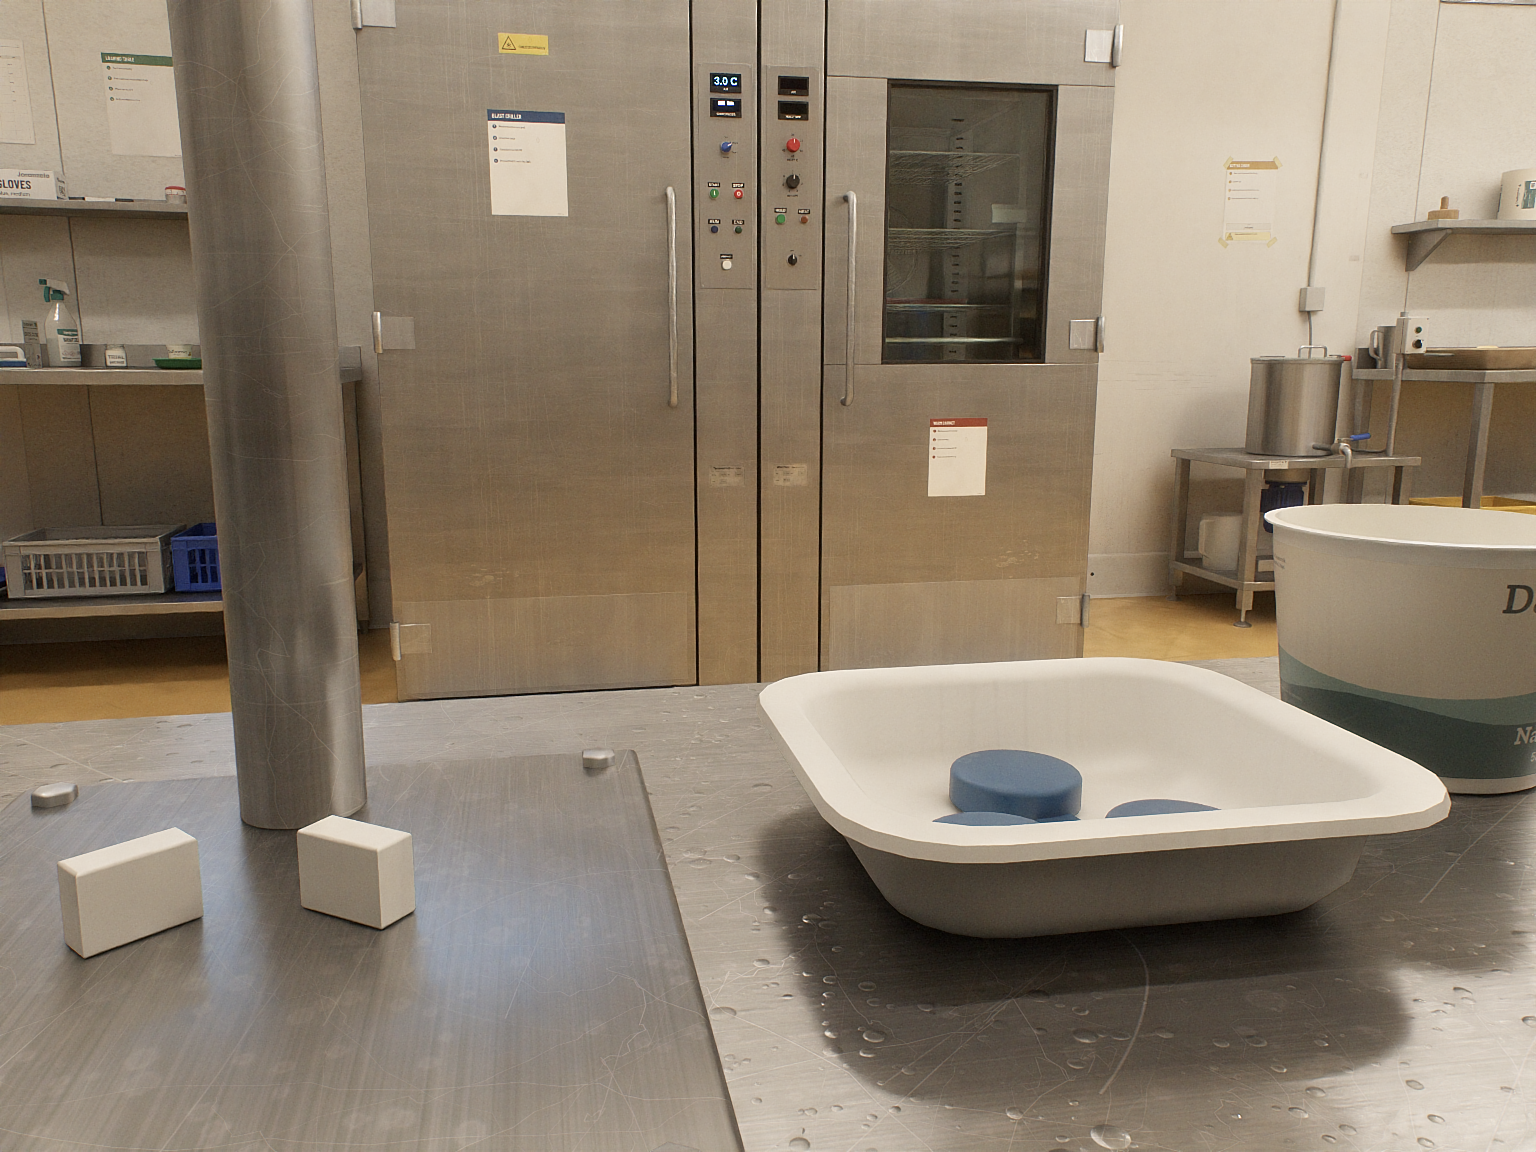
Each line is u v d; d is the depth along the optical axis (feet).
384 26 9.443
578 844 1.156
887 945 1.041
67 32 12.066
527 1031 0.842
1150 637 13.153
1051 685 1.443
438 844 1.158
